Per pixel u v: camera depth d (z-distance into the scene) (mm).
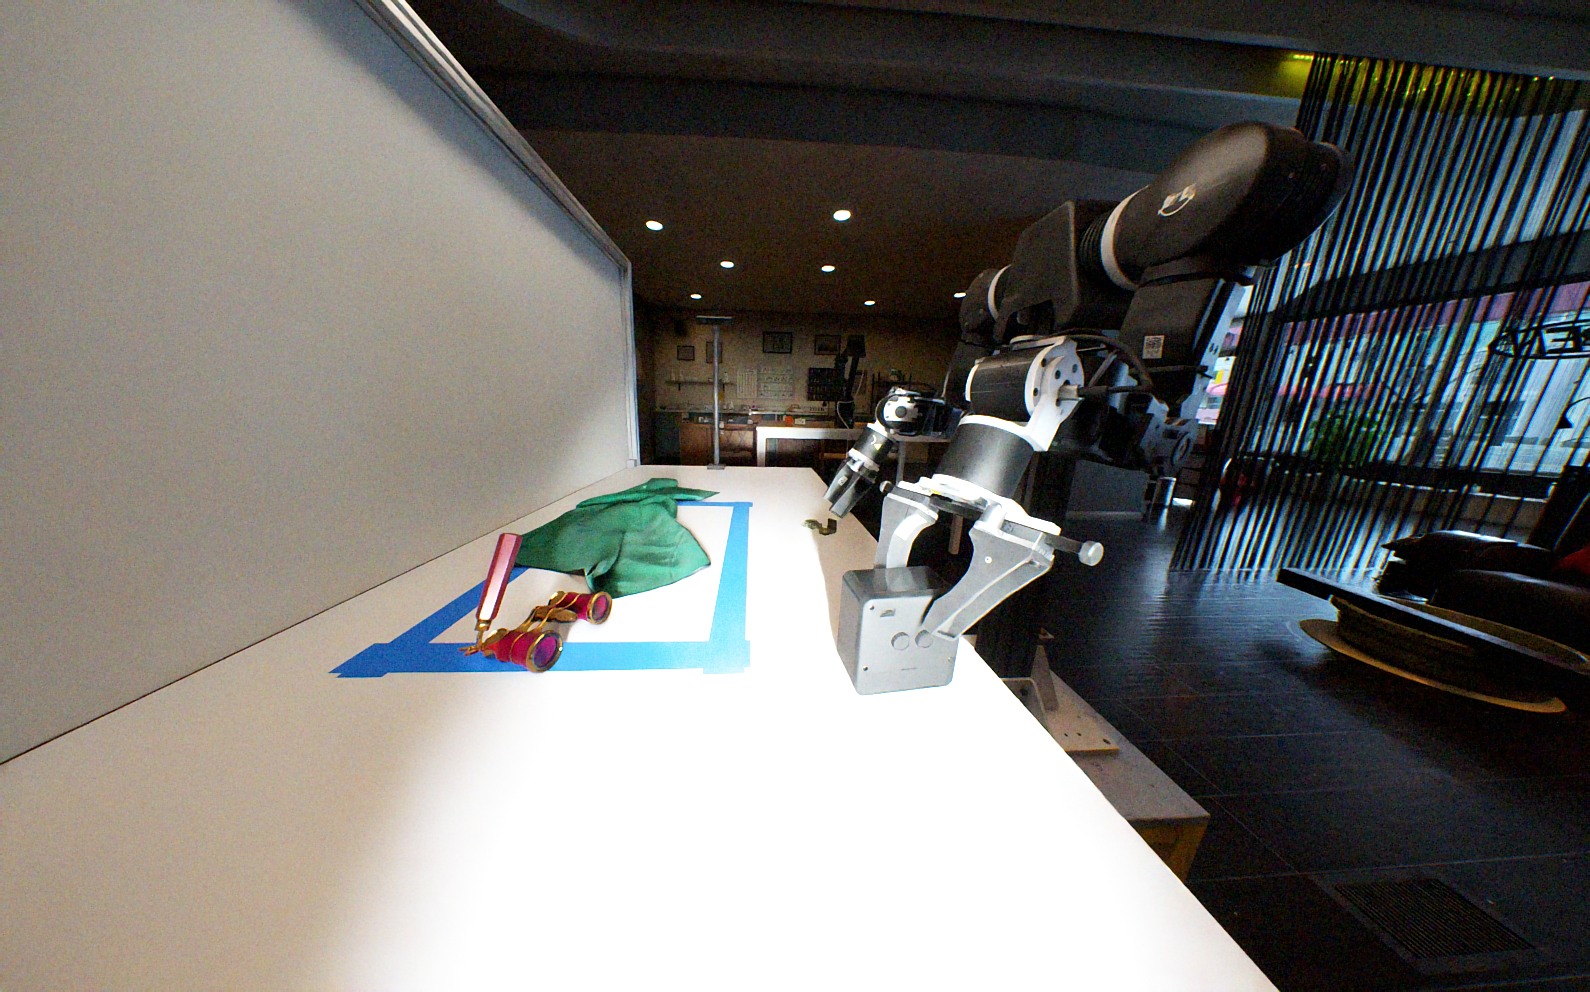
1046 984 121
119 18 211
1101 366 252
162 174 230
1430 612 1409
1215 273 285
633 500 691
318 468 323
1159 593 1852
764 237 3252
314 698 231
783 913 139
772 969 124
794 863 155
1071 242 392
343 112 334
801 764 201
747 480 989
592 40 1558
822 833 167
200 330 249
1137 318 324
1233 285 282
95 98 204
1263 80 1690
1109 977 123
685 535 523
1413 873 694
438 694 240
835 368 2378
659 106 1983
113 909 130
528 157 573
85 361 204
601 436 949
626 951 127
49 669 194
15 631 184
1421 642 1226
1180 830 420
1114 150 2141
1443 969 567
